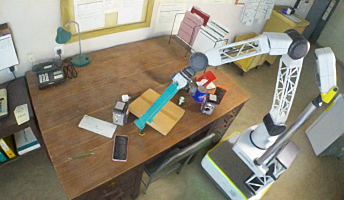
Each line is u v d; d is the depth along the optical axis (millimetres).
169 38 2114
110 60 1637
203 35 1718
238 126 2517
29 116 1123
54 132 1061
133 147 1132
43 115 1117
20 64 1288
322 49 786
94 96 1327
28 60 1320
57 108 1182
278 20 3358
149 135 1215
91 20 1469
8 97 1169
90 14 1426
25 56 1281
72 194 854
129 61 1681
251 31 3482
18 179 1419
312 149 2511
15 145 1448
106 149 1080
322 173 2230
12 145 1406
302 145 2525
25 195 1349
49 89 1271
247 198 1548
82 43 1581
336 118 2164
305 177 2140
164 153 1250
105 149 1078
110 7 1498
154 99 1367
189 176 1899
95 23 1513
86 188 897
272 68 3885
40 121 1082
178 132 1280
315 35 5409
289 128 1101
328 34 5880
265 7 3118
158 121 1244
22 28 1129
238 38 3085
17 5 999
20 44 1192
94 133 1131
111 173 990
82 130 1123
